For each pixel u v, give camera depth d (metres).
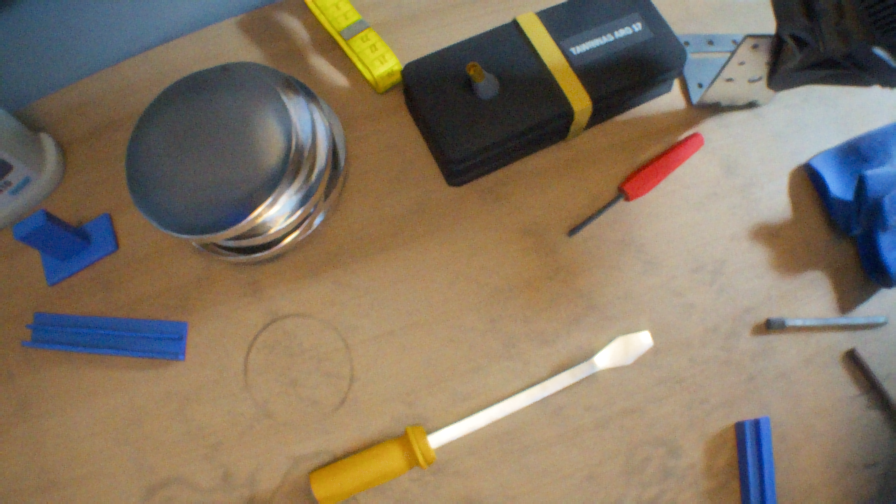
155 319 0.359
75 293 0.363
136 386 0.348
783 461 0.335
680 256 0.369
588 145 0.388
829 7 0.243
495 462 0.339
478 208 0.377
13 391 0.346
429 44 0.407
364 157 0.386
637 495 0.333
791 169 0.385
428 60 0.356
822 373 0.349
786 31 0.260
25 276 0.366
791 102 0.398
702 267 0.367
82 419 0.342
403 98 0.396
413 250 0.370
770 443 0.335
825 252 0.369
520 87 0.351
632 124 0.392
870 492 0.328
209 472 0.336
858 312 0.359
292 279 0.366
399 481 0.336
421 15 0.413
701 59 0.402
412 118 0.392
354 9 0.386
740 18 0.416
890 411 0.341
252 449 0.340
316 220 0.365
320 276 0.366
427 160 0.385
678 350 0.354
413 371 0.352
